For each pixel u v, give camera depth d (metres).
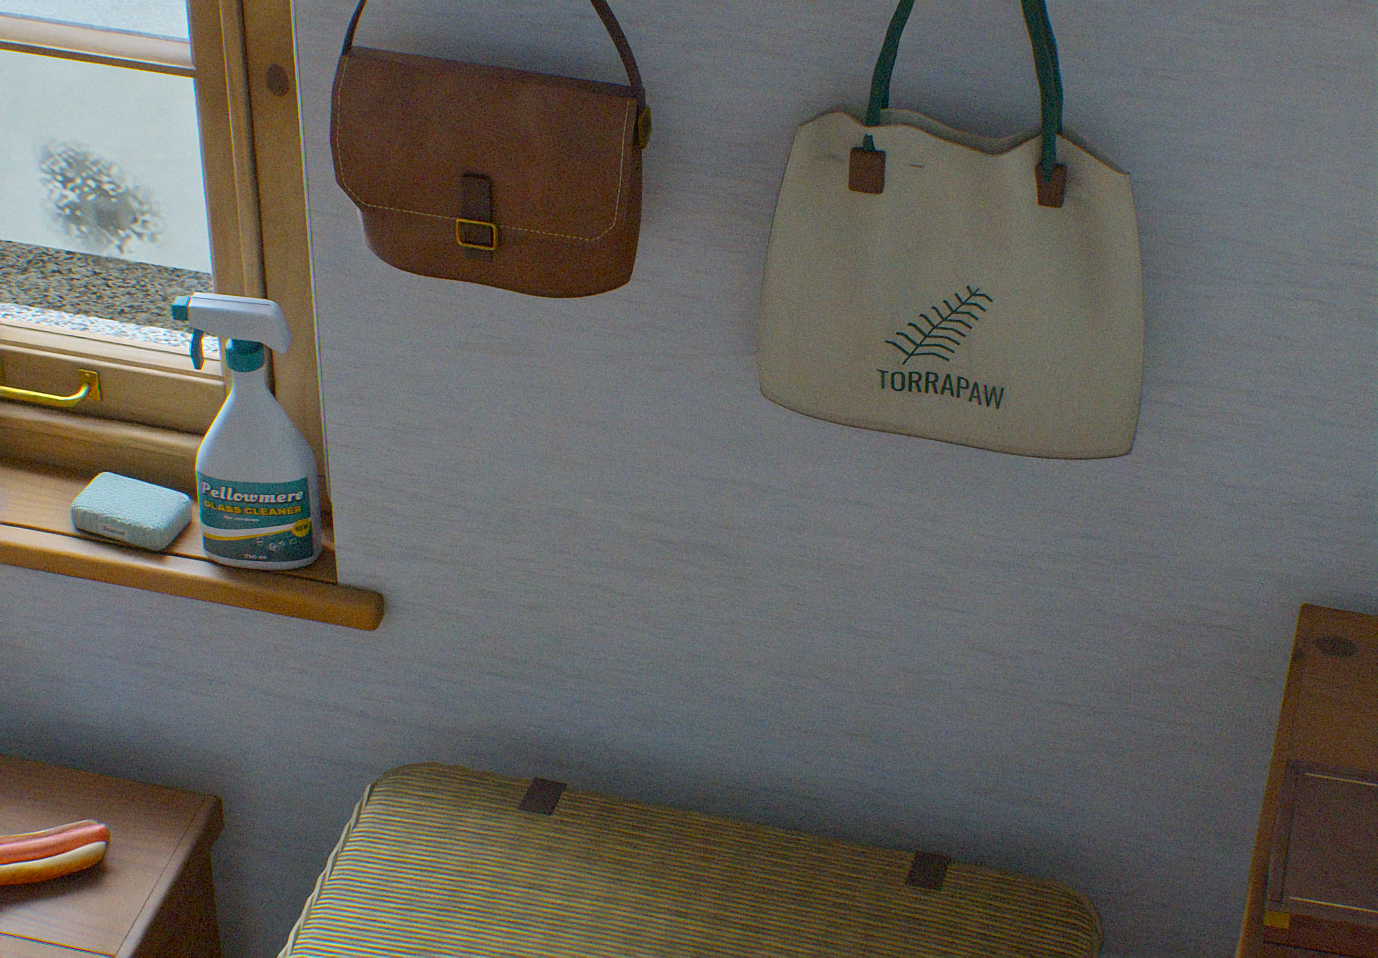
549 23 2.497
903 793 2.869
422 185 2.491
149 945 2.876
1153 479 2.599
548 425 2.730
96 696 3.066
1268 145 2.395
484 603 2.867
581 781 2.964
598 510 2.770
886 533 2.703
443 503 2.811
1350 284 2.446
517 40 2.513
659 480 2.733
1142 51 2.377
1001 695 2.773
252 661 2.985
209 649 2.990
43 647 3.046
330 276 2.697
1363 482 2.548
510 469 2.769
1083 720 2.766
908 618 2.750
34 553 2.934
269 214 2.798
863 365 2.497
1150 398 2.554
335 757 3.030
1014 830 2.860
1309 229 2.428
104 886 2.903
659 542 2.773
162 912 2.895
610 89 2.445
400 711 2.972
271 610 2.898
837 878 2.754
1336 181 2.398
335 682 2.972
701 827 2.808
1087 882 2.874
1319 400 2.514
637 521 2.766
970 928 2.709
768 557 2.751
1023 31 2.393
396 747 3.001
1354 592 2.613
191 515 2.955
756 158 2.519
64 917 2.872
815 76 2.462
